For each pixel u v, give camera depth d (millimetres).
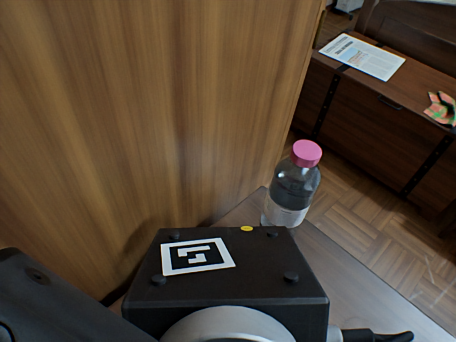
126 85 288
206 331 102
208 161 481
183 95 351
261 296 118
